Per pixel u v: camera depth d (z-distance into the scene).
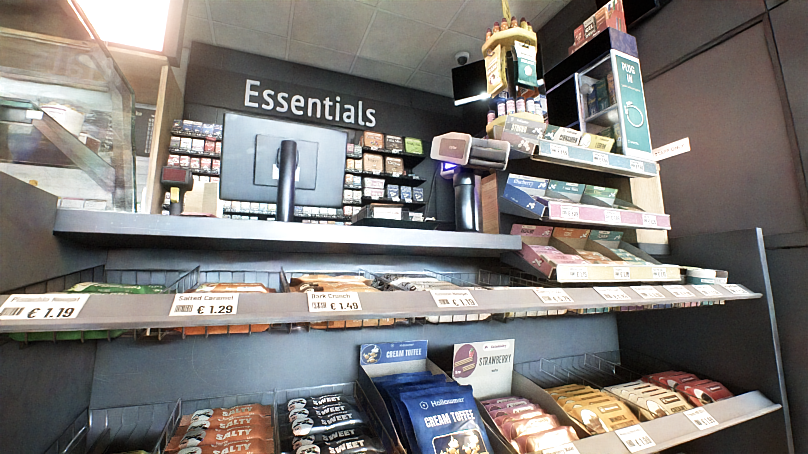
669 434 0.591
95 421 0.575
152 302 0.353
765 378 0.748
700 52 1.738
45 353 0.446
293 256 0.744
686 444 0.884
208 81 2.911
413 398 0.565
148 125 2.801
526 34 1.127
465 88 2.861
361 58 3.217
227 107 2.940
